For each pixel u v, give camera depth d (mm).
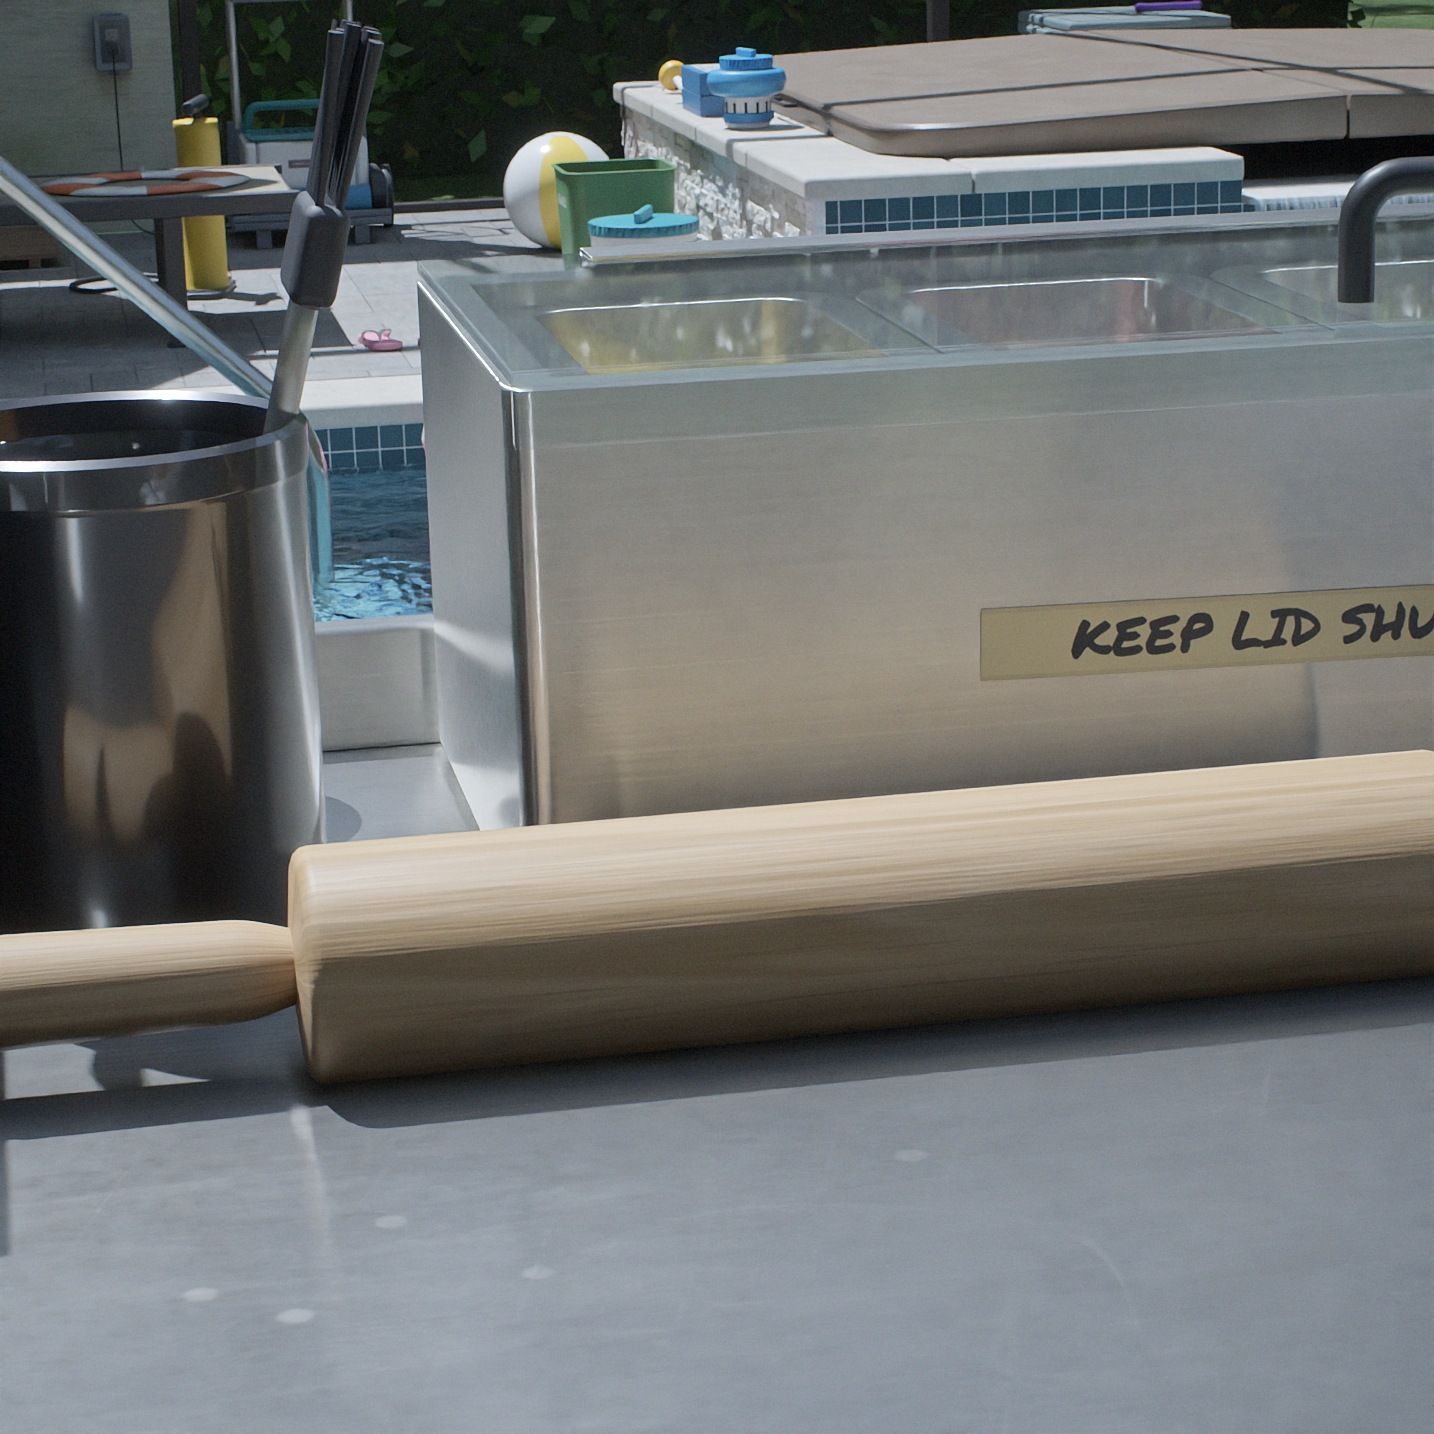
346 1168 801
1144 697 944
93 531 865
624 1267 744
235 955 838
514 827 942
